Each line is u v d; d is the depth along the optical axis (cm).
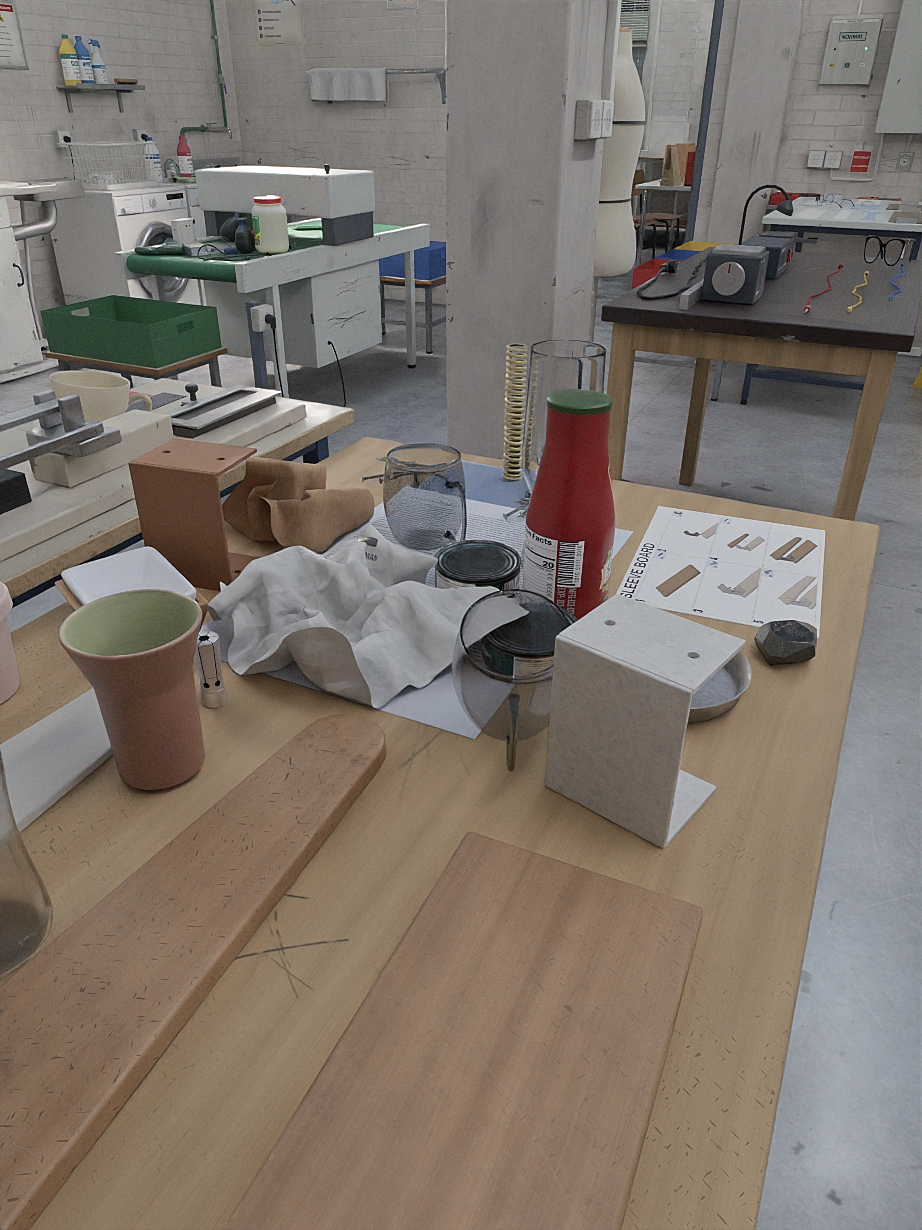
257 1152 39.8
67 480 97.2
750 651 76.8
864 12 467.2
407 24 573.0
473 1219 35.8
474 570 83.4
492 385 260.0
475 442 271.5
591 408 69.5
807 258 281.1
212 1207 37.8
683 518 101.6
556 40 210.8
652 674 51.4
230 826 55.3
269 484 92.2
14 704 69.5
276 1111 41.4
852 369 197.5
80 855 55.5
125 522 95.5
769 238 257.8
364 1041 42.6
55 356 346.8
